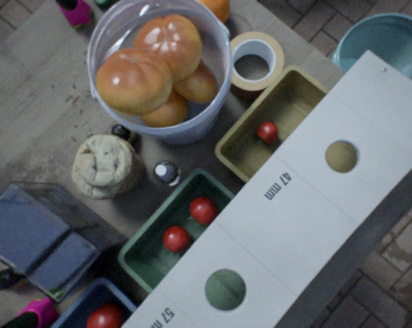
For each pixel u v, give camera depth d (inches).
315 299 21.15
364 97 16.52
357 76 16.66
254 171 22.12
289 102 22.56
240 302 21.25
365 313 51.38
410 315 51.22
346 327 51.27
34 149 23.10
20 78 23.72
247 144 22.40
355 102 16.51
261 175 16.30
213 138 22.63
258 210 16.11
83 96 23.39
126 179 18.78
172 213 21.92
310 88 20.88
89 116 23.21
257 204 16.15
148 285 19.40
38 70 23.74
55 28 24.03
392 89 16.50
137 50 14.89
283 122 22.46
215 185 20.04
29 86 23.63
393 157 16.13
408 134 16.22
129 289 21.73
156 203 22.29
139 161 22.34
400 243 52.26
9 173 22.98
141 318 15.79
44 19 24.12
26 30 24.08
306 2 57.45
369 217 21.58
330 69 22.81
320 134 16.41
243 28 23.44
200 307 15.72
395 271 51.84
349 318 51.38
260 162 22.22
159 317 15.76
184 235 20.32
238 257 15.90
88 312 21.62
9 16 59.34
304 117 22.43
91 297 20.56
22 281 21.22
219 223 16.13
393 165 16.08
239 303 21.24
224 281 21.40
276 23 23.36
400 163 16.08
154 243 21.92
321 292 21.18
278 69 20.96
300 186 16.16
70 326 21.36
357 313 51.41
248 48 22.29
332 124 16.44
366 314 51.40
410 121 16.29
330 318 51.48
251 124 22.32
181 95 20.74
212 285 21.44
